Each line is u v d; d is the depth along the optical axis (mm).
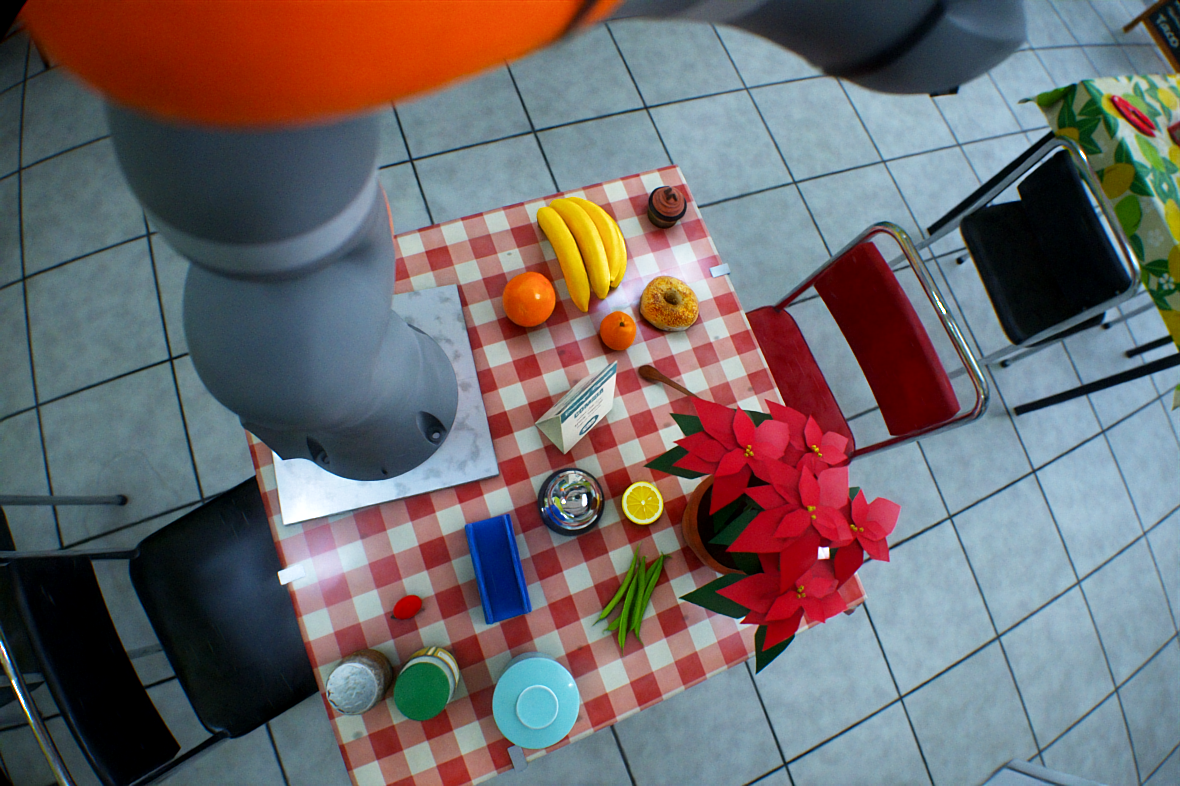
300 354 449
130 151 246
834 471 651
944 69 317
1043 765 1667
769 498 627
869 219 2029
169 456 1481
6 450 1402
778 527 611
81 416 1462
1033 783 1494
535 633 831
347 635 789
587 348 945
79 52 115
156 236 1609
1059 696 1730
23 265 1520
